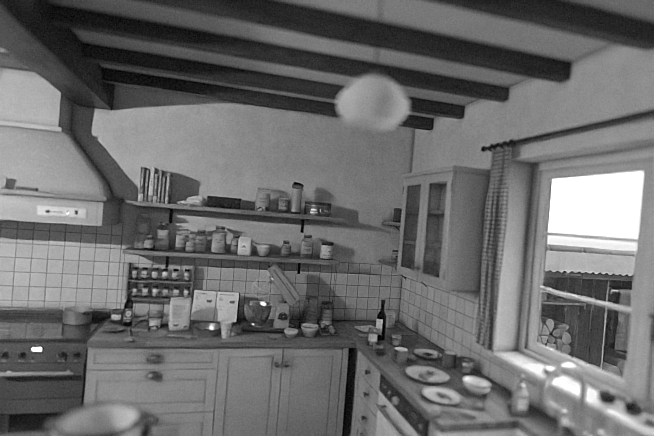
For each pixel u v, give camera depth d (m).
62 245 3.109
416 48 1.914
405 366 2.630
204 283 3.370
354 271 3.687
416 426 2.126
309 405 3.014
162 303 3.295
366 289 3.720
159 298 3.236
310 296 3.495
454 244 2.546
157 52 2.474
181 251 3.177
